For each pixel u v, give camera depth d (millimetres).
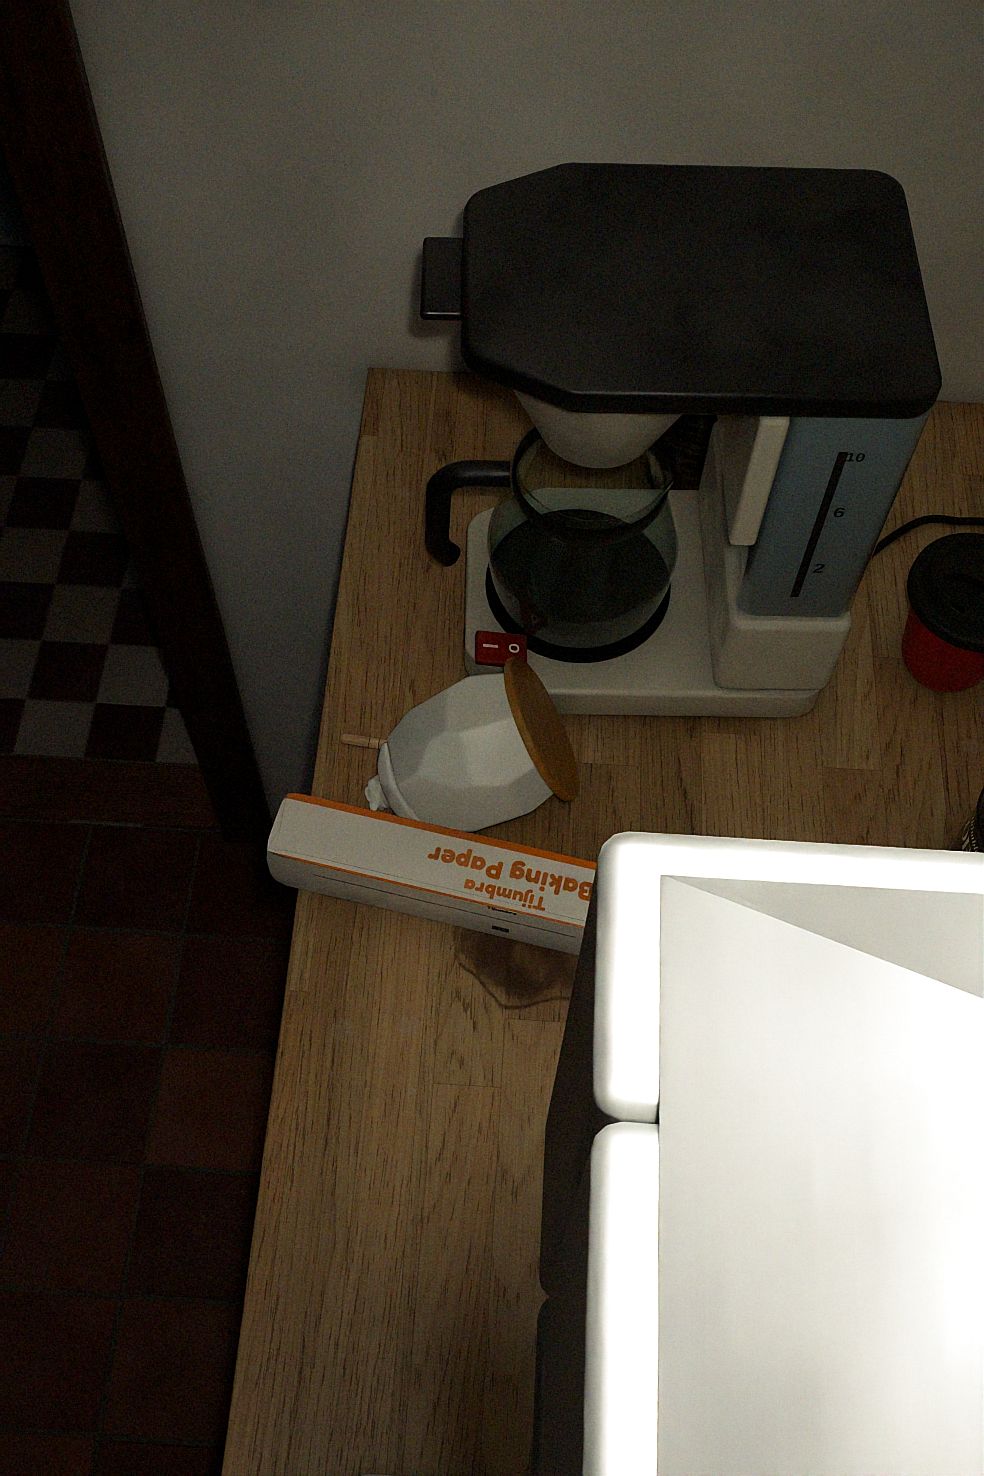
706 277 791
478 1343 832
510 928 935
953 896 96
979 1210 77
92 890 1947
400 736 946
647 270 793
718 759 1022
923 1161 79
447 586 1090
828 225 813
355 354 1186
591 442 834
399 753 944
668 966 94
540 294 782
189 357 1200
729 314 778
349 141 1007
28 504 2260
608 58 939
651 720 1036
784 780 1015
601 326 772
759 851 99
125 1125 1794
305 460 1305
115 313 1139
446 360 1186
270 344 1182
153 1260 1717
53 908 1933
